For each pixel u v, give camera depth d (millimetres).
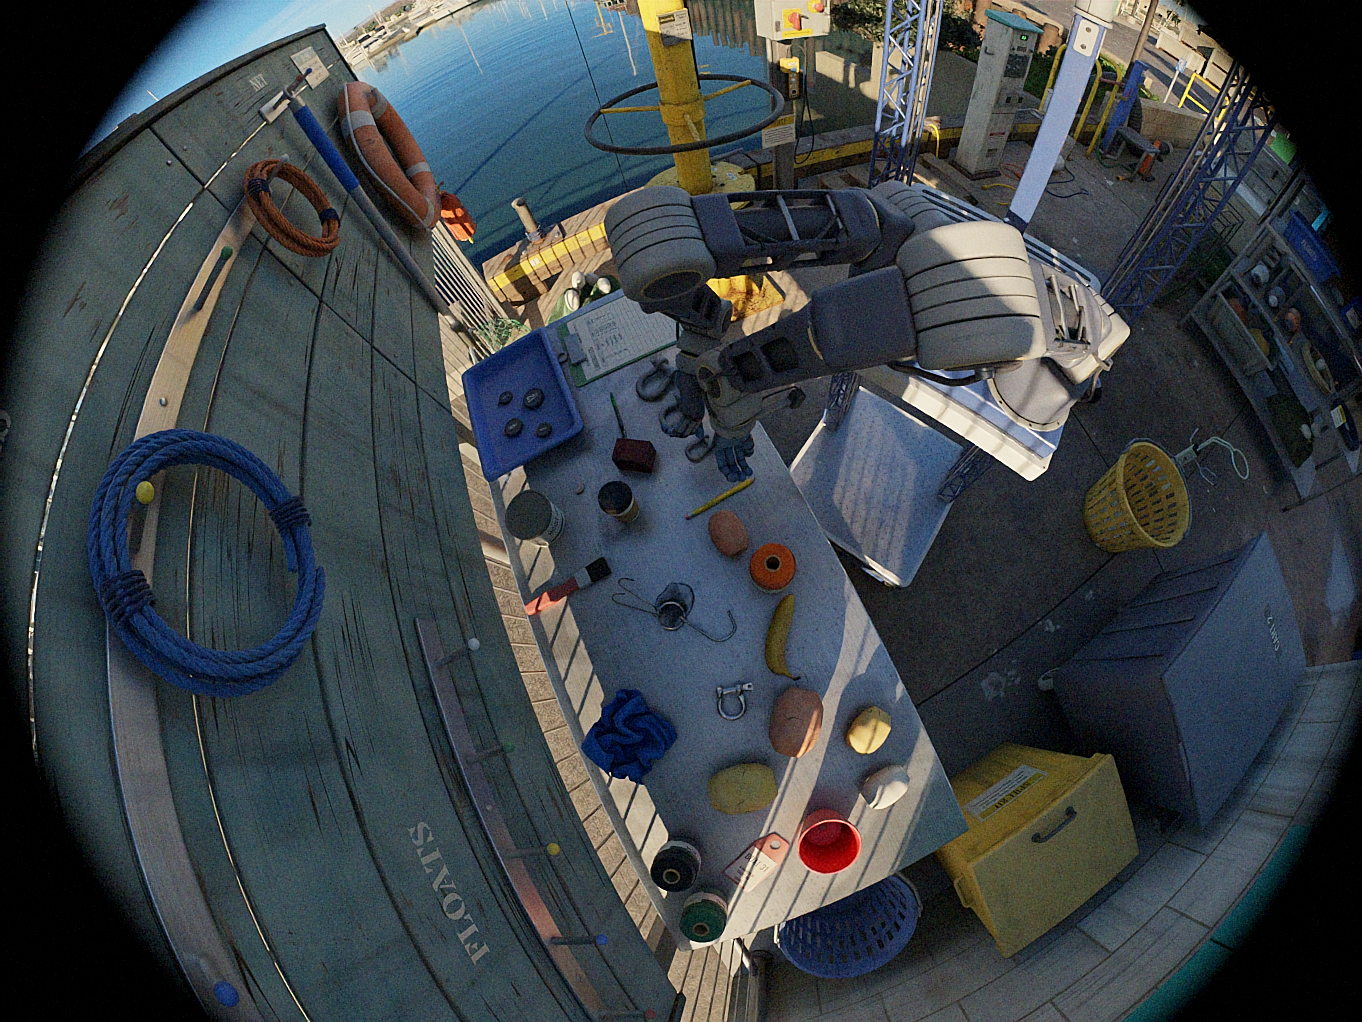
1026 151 2383
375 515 559
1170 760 639
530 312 2354
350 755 329
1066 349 297
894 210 434
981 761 1309
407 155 1087
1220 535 1327
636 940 555
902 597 1594
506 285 2198
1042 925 632
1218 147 179
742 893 647
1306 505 1142
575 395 1032
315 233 570
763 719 754
